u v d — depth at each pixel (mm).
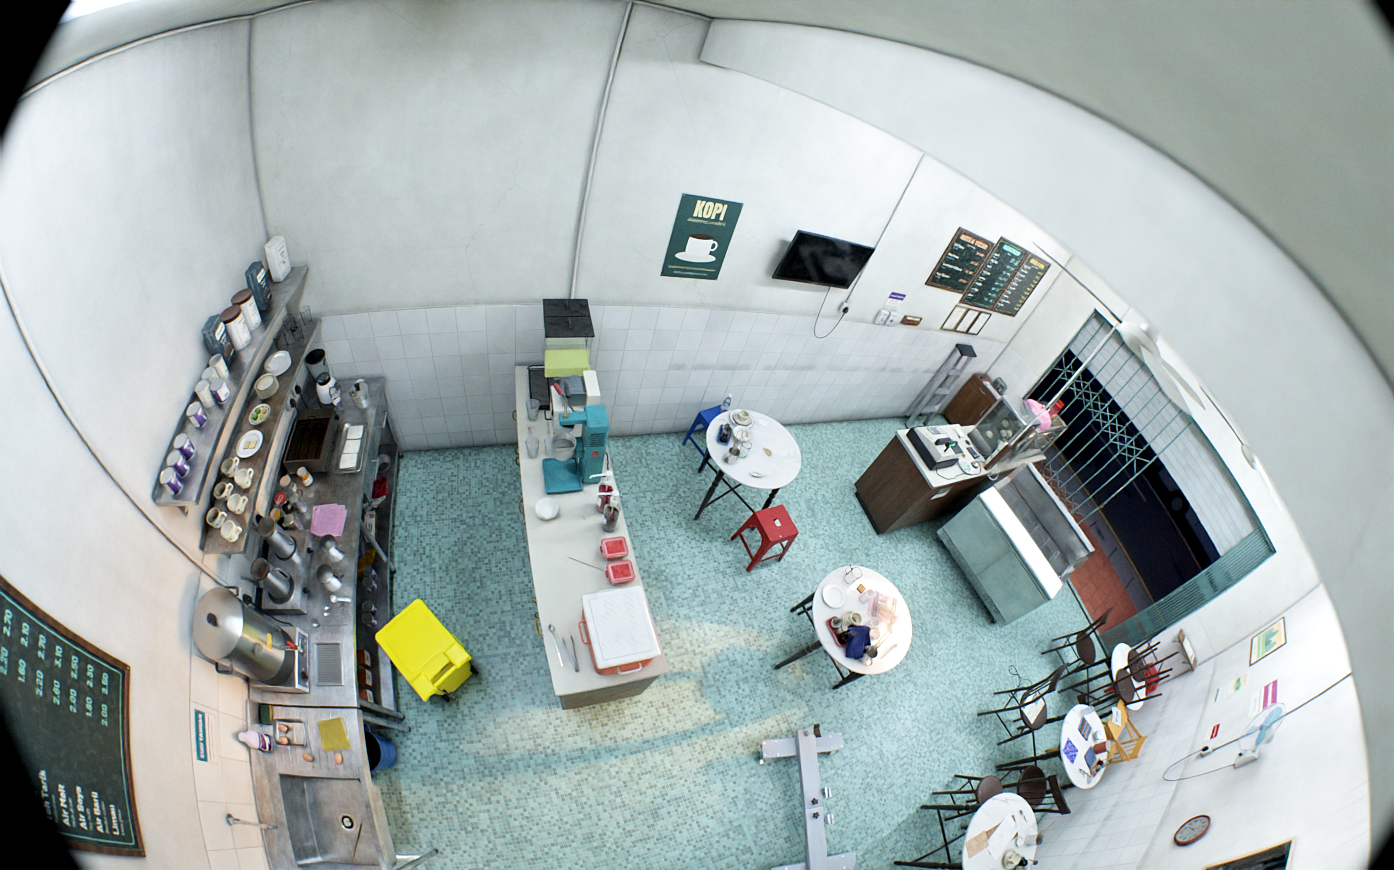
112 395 453
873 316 3862
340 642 1421
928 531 4337
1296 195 130
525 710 2231
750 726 2591
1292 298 229
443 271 2193
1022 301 4489
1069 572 3312
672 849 1884
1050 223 584
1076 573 4649
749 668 2886
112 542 404
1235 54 80
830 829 2162
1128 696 2561
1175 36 124
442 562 2660
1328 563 176
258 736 862
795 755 2511
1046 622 3930
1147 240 432
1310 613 1266
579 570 2124
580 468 2460
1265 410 292
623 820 1943
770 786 2320
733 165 2361
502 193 2005
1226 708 1567
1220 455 2662
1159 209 399
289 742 996
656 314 3058
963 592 3910
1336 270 126
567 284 2618
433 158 1684
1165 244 406
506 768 1940
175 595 691
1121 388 3819
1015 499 3777
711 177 2383
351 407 2264
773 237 2873
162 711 404
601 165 2104
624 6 1447
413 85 1346
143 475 615
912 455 3626
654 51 1687
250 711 919
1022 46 386
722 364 3694
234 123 830
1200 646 2609
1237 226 287
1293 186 126
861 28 801
